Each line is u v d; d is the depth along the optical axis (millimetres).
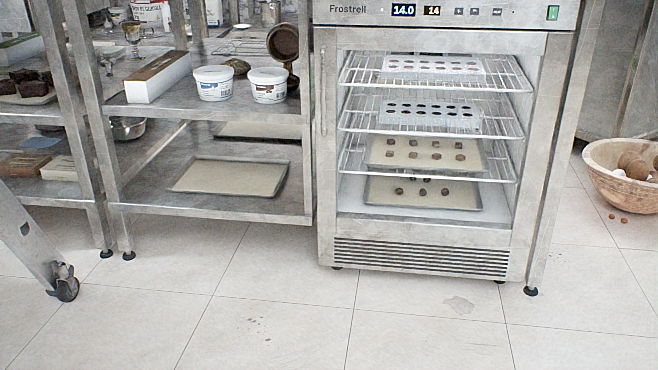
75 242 1840
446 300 1560
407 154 1630
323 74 1292
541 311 1516
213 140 2058
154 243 1831
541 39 1223
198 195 1676
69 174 1752
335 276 1664
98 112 1504
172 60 1664
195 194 1682
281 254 1769
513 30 1231
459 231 1489
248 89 1619
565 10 1189
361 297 1575
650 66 2094
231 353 1385
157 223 1945
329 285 1625
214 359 1367
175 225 1932
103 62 1997
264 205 1618
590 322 1475
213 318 1501
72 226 1931
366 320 1489
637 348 1390
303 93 1399
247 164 1861
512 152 1605
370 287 1615
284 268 1702
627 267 1692
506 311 1517
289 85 1586
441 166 1555
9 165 1792
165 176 1793
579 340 1416
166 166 1860
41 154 1868
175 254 1774
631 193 1839
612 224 1915
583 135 2315
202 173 1803
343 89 1649
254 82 1480
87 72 1452
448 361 1355
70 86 1495
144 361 1363
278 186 1709
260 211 1587
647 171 1909
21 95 1668
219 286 1625
